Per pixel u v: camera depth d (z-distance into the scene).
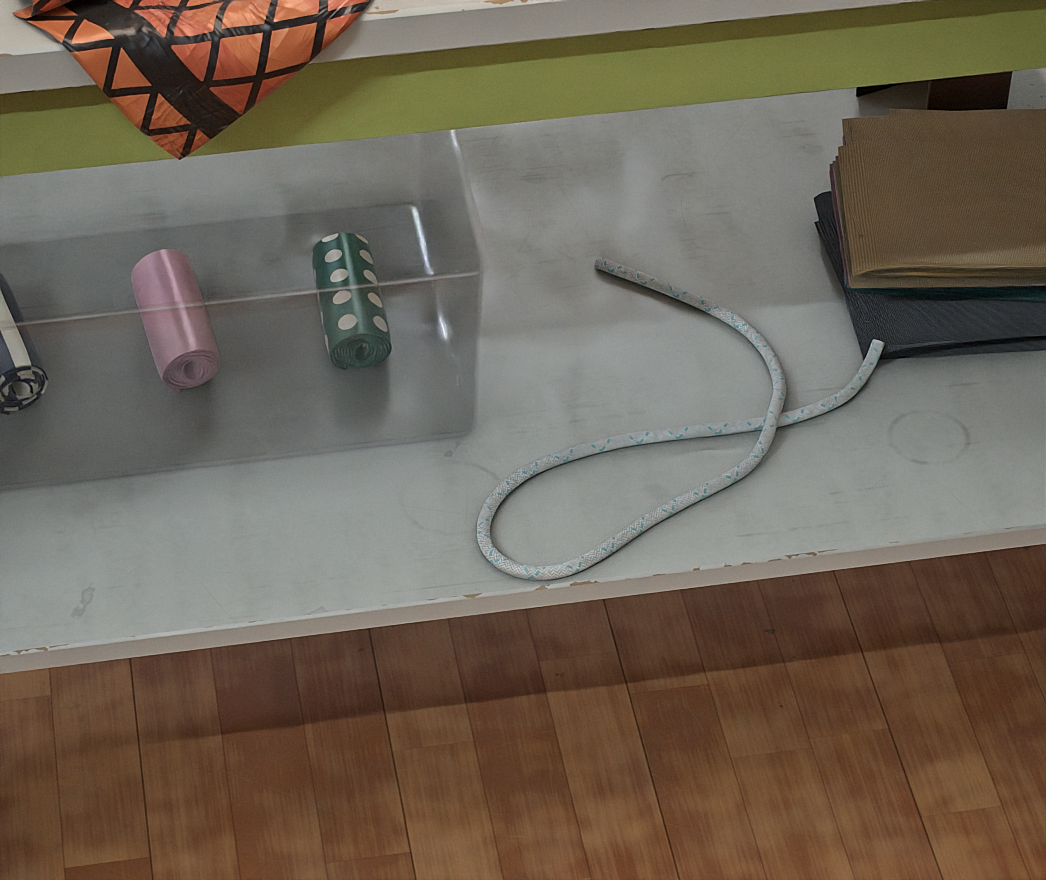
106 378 2.216
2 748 2.334
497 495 2.108
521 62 1.727
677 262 2.315
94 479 2.135
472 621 2.435
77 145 1.712
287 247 2.330
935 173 2.273
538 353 2.235
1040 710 2.360
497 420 2.180
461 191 2.382
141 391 2.205
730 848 2.257
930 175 2.272
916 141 2.301
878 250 2.204
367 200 2.374
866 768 2.316
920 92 2.480
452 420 2.180
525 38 1.690
